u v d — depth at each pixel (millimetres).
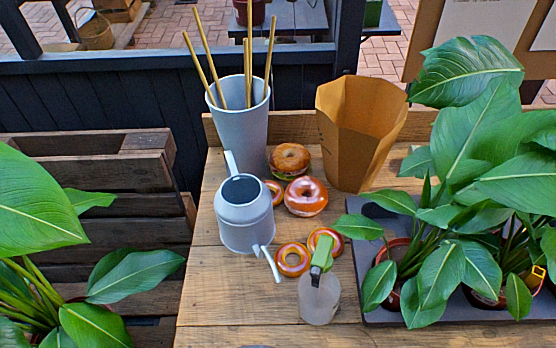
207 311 787
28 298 1056
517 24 869
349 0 1006
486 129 537
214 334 753
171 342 1380
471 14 851
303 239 902
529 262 663
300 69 1193
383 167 1058
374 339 737
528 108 1034
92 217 1541
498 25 871
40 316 1054
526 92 2179
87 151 1258
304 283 695
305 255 847
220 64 1160
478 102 563
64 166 1138
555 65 954
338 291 699
